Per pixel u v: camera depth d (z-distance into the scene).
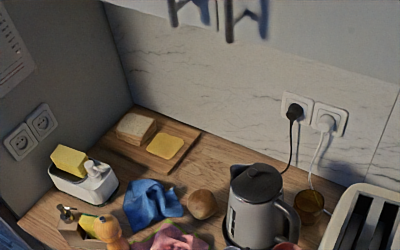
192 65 1.075
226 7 0.449
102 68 1.191
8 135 1.019
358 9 0.410
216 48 0.979
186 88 1.165
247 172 0.872
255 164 0.907
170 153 1.221
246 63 0.963
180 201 1.152
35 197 1.206
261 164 0.905
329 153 1.043
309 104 0.943
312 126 0.992
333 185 1.120
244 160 1.202
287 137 1.086
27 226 1.171
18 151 1.063
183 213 1.130
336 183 1.122
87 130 1.260
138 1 0.574
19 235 1.241
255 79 0.988
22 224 1.177
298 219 0.856
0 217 1.131
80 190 1.126
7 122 1.007
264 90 0.999
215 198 1.144
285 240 0.969
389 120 0.861
